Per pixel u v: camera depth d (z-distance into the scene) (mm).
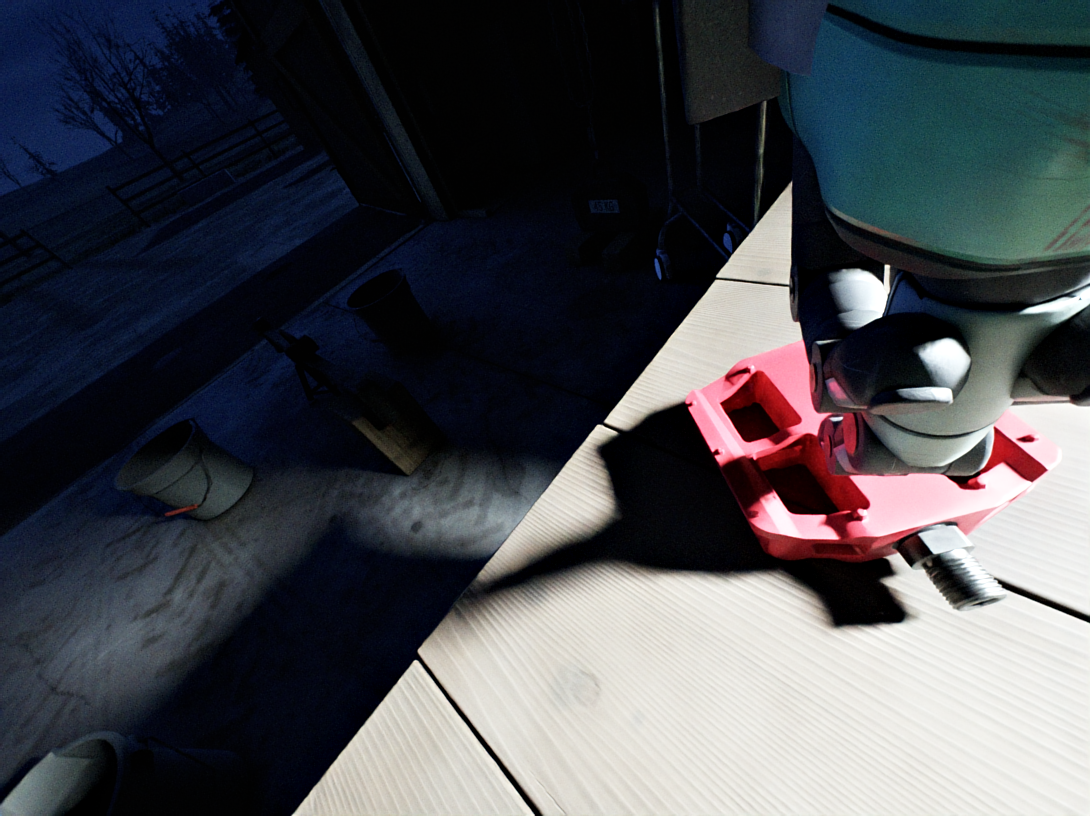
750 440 193
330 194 5750
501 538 1133
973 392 65
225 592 1341
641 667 148
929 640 128
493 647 169
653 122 3140
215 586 1374
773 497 149
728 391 189
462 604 186
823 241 93
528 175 3141
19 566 1872
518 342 1748
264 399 2181
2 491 2516
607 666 151
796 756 120
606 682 148
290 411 2002
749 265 282
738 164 2186
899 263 51
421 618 1054
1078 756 104
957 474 85
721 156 2324
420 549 1199
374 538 1285
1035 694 113
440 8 2586
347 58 2566
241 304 3529
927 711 118
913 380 58
